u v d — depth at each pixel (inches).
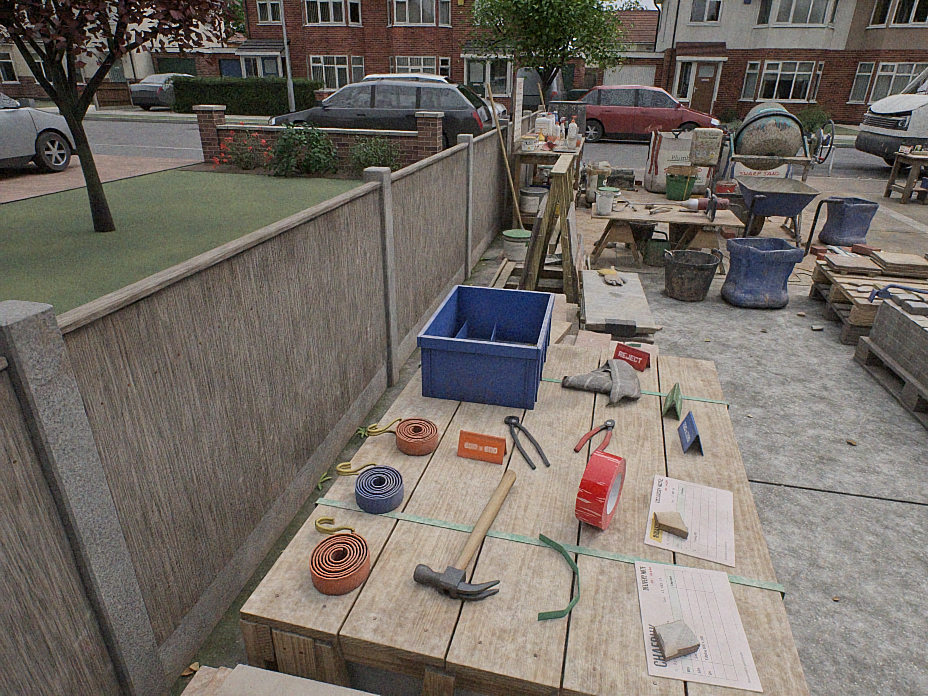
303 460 86.10
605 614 34.81
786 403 118.14
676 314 162.14
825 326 155.96
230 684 30.75
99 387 47.88
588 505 39.26
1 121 325.40
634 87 582.75
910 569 78.23
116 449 50.38
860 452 102.85
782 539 82.96
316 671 35.35
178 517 59.29
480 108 463.85
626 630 33.82
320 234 84.00
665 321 157.29
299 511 86.58
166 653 60.15
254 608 34.78
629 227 194.50
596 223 261.94
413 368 129.49
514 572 37.65
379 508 42.11
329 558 37.10
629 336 113.78
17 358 39.63
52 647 45.95
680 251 178.85
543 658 32.10
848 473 97.24
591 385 59.02
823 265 169.49
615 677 31.15
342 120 465.36
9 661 42.37
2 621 41.73
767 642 33.26
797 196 207.25
